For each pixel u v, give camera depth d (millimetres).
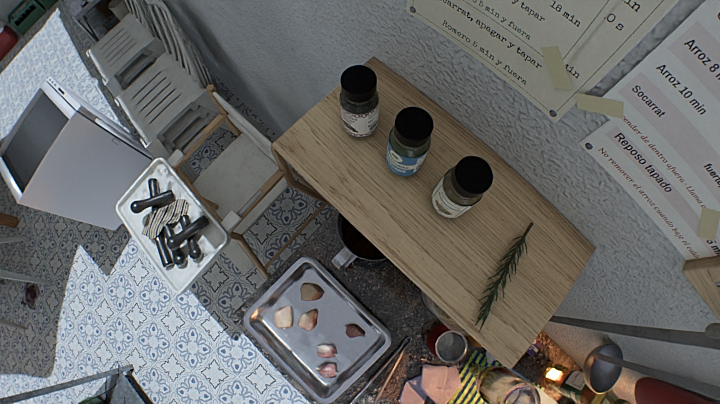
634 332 314
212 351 1594
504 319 343
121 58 1345
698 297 243
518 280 354
